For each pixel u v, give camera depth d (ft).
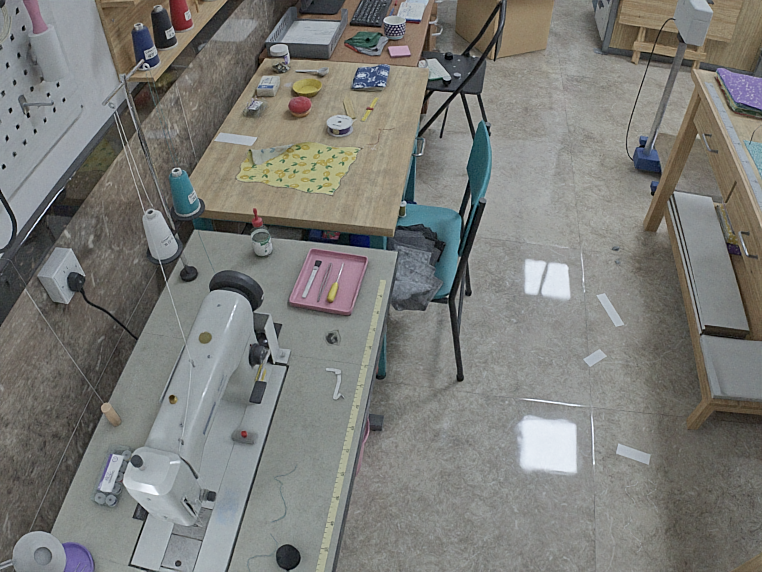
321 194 5.266
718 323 6.412
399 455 6.356
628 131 10.388
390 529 5.816
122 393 4.001
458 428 6.563
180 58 5.225
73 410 4.298
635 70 11.962
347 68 6.775
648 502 5.916
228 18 6.193
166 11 4.511
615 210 8.943
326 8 8.118
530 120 10.554
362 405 3.951
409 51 7.185
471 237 5.284
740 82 6.434
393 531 5.802
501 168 9.606
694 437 6.396
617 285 7.930
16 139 3.333
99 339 4.595
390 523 5.858
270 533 3.372
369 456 6.351
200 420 3.099
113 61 4.311
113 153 4.403
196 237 5.019
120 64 4.358
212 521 3.410
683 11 7.492
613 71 11.889
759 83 6.442
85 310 4.353
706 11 7.021
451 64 8.955
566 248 8.397
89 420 4.537
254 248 4.781
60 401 4.118
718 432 6.422
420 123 10.465
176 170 4.064
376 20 7.766
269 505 3.491
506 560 5.582
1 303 3.344
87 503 3.460
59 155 3.871
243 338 3.595
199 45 5.560
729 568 5.373
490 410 6.707
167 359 4.193
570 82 11.513
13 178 3.366
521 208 8.959
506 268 8.145
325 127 5.961
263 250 4.767
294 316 4.449
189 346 3.345
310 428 3.839
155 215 3.904
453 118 10.574
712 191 8.868
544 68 11.876
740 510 5.780
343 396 3.997
